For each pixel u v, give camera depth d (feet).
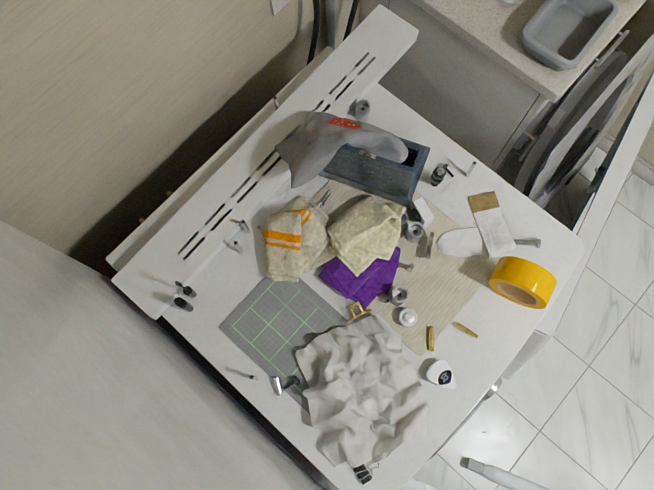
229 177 3.626
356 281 3.408
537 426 6.244
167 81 3.650
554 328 4.126
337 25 5.030
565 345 6.499
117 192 4.074
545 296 3.154
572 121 4.935
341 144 3.149
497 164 5.521
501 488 6.065
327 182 3.720
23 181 3.231
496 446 6.190
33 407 1.228
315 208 3.577
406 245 3.568
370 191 3.600
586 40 4.189
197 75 3.867
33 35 2.622
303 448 3.236
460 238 3.566
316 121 3.451
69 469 1.121
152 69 3.453
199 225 3.531
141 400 1.949
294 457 3.621
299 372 3.353
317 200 3.669
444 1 4.360
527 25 4.048
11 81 2.700
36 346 1.570
